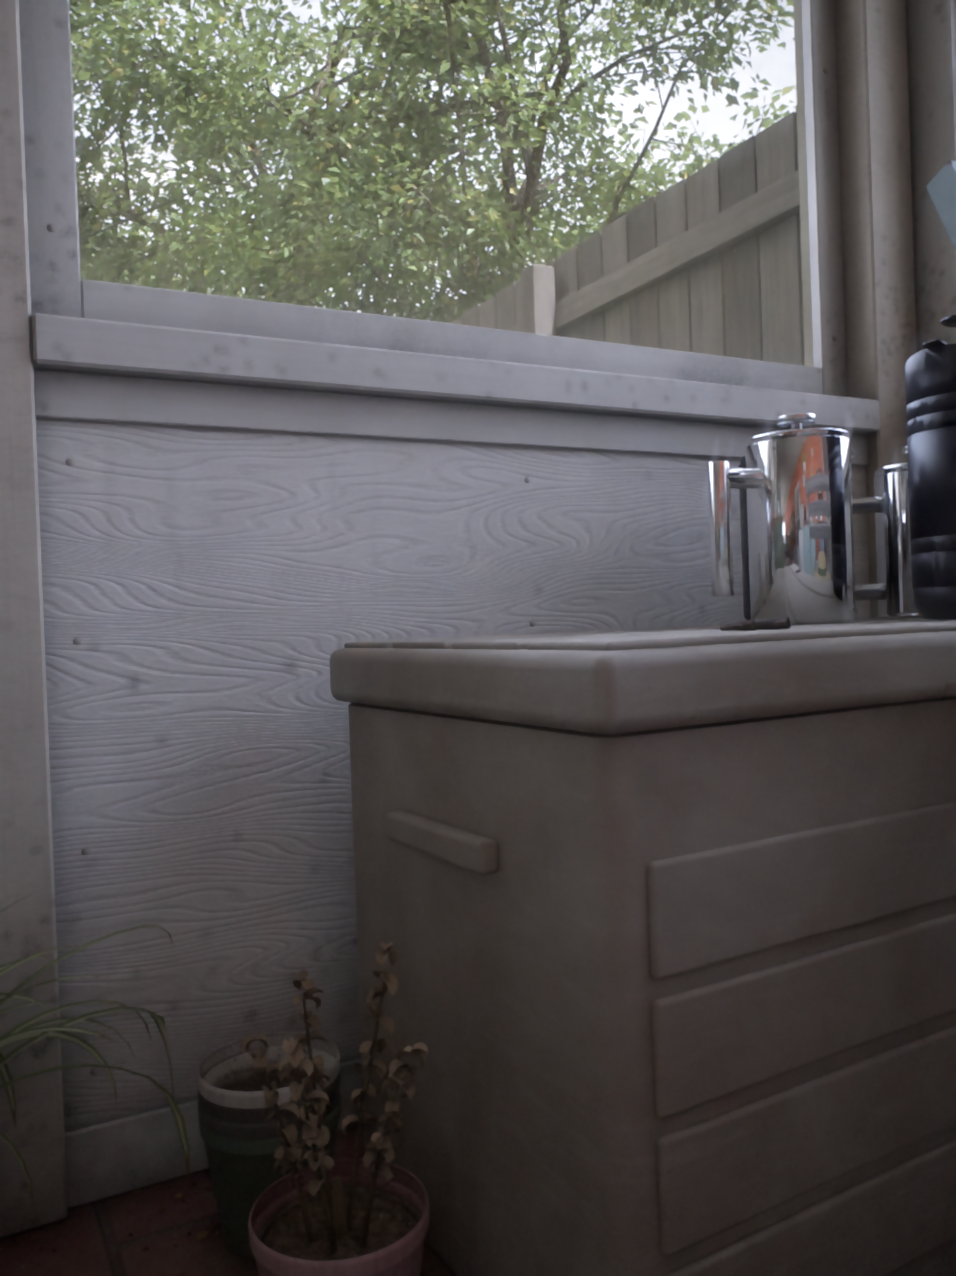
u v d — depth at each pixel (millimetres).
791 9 1490
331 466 1074
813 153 1459
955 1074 784
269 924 1037
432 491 1130
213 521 1014
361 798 946
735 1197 664
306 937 1056
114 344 942
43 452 940
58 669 945
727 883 663
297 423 1049
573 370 1185
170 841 991
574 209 1305
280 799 1044
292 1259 665
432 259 1207
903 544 1133
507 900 727
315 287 1138
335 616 1074
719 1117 661
